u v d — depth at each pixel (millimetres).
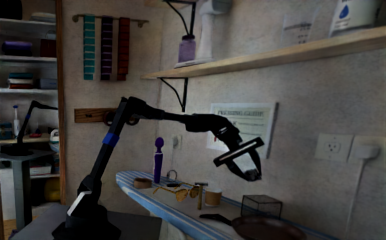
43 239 849
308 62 959
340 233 917
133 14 1562
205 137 1389
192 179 1499
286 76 1022
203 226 926
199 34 1379
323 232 958
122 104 819
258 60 895
